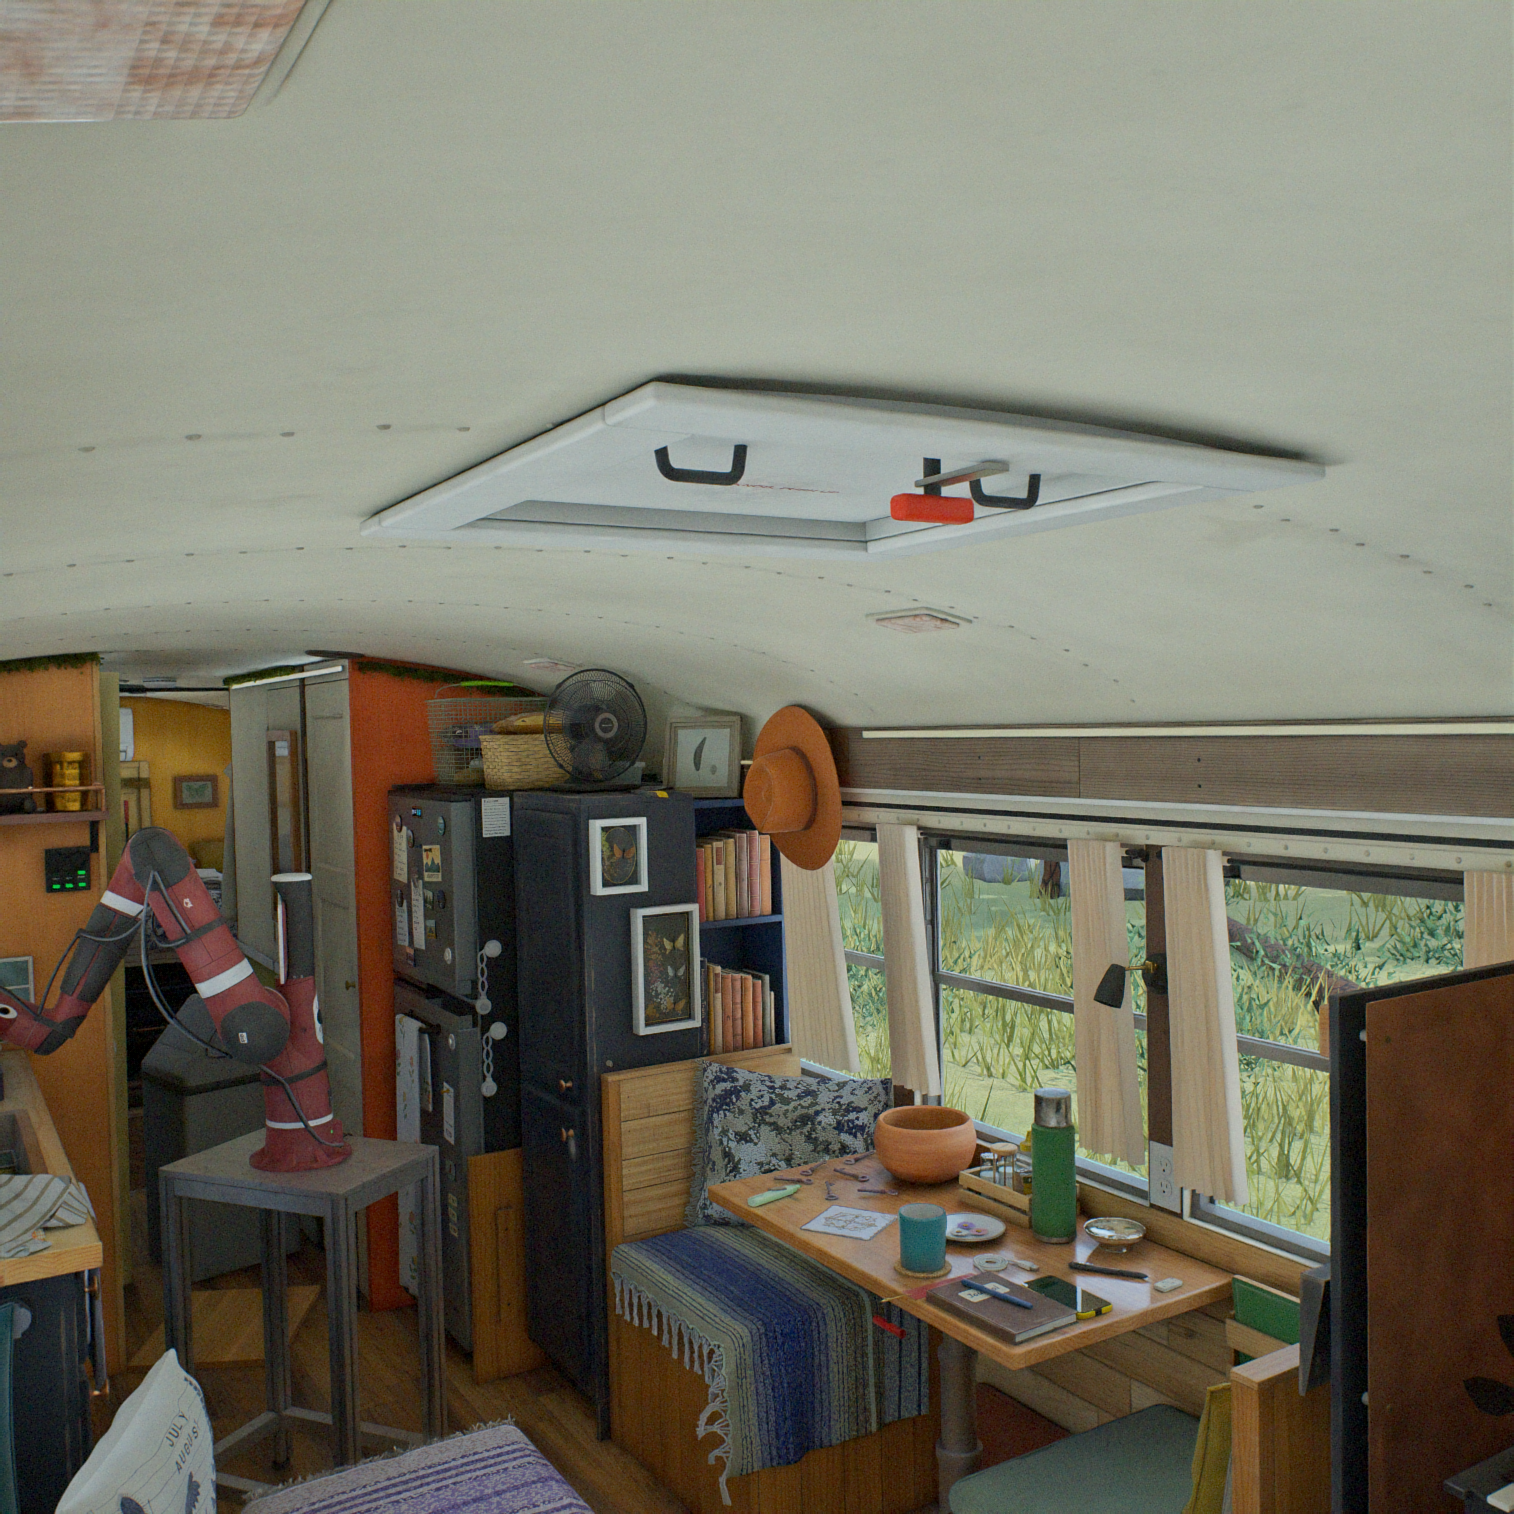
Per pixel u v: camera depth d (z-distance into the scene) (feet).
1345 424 3.768
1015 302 2.627
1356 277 2.568
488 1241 12.020
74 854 12.019
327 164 1.547
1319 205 2.167
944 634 8.124
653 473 4.404
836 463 4.304
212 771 25.767
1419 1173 5.322
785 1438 9.243
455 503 4.208
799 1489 9.411
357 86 1.351
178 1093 14.234
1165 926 8.270
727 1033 11.558
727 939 12.276
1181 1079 8.032
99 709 12.161
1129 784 8.328
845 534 5.643
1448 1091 5.412
